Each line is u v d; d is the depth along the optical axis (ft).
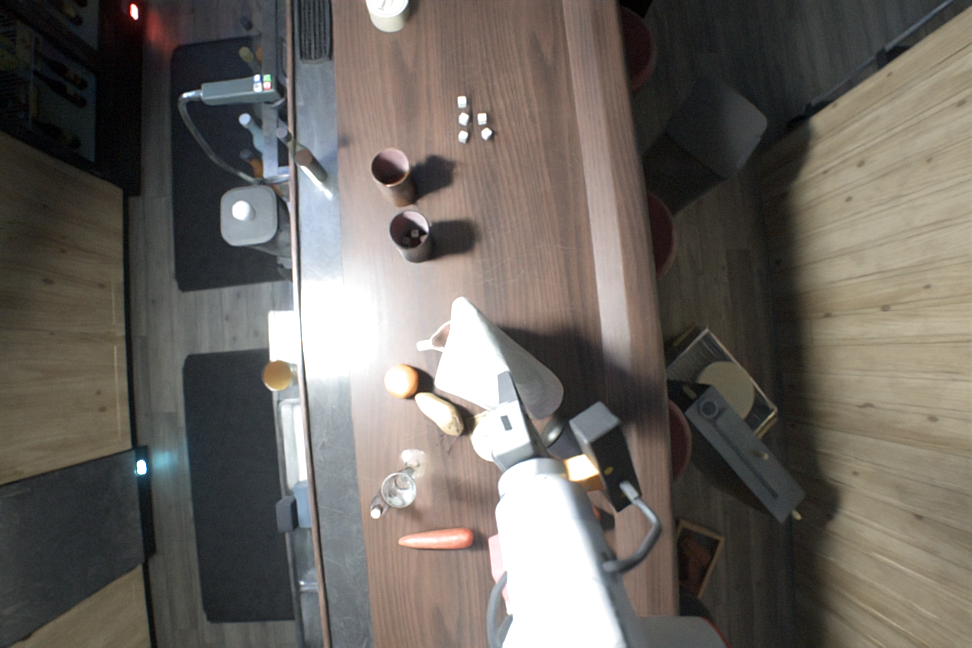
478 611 2.365
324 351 2.495
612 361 2.399
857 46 6.262
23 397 4.056
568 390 2.425
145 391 5.807
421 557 2.371
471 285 2.436
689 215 6.078
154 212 5.908
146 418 5.792
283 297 5.903
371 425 2.394
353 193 2.442
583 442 0.833
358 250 2.430
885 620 4.436
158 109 5.969
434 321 2.424
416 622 2.355
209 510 5.753
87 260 4.946
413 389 2.279
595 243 2.441
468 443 2.402
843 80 5.059
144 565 5.634
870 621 4.632
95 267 5.079
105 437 5.044
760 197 6.116
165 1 6.038
